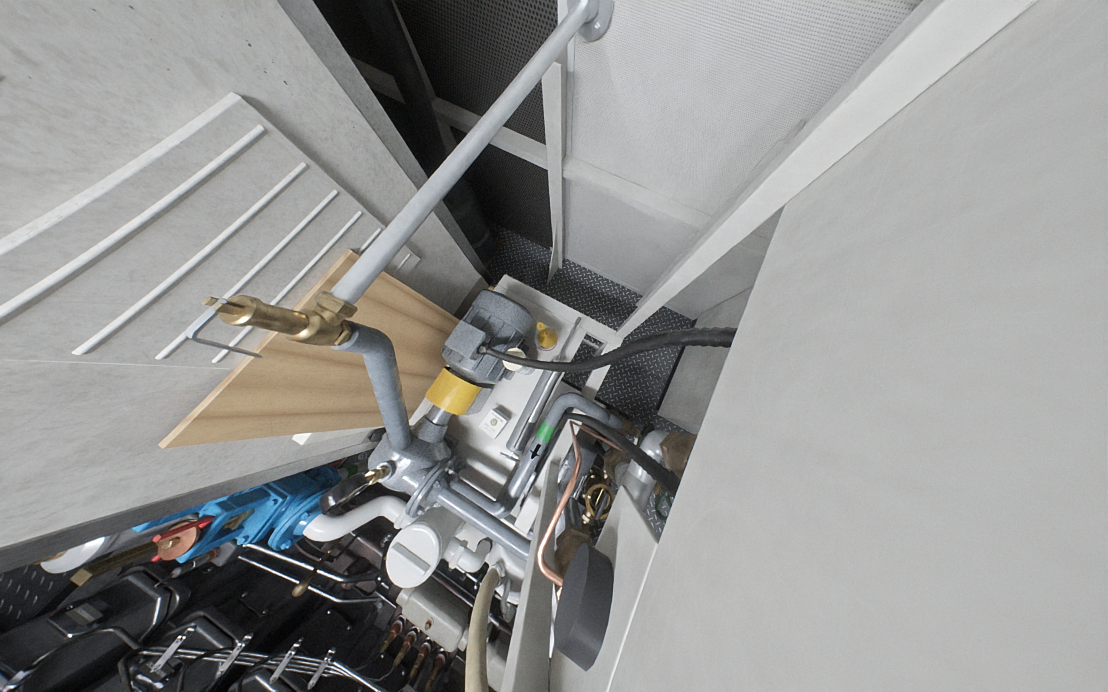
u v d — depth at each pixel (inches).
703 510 5.32
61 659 25.94
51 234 9.09
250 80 11.07
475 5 22.02
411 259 22.30
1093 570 1.98
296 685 29.15
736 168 22.65
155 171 9.96
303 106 12.65
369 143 15.74
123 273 10.43
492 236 49.73
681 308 48.42
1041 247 2.94
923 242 4.02
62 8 8.16
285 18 11.18
